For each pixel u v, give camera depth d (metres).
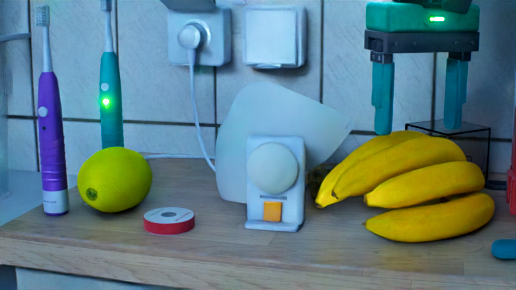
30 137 1.129
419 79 0.951
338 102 0.986
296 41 0.944
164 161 1.014
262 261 0.646
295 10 0.936
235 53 1.011
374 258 0.645
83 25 1.064
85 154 1.109
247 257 0.651
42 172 0.758
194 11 0.972
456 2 0.603
